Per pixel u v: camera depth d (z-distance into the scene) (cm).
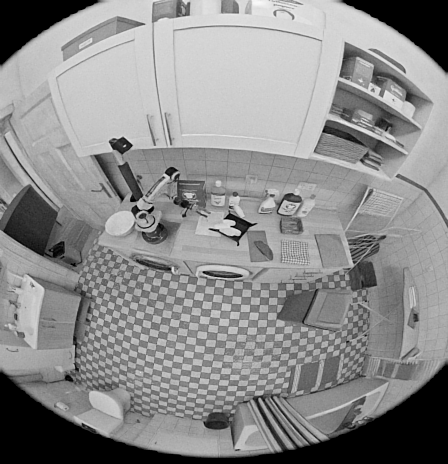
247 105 44.6
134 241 98.7
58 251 134.6
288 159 94.9
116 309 135.0
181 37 18.5
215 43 21.7
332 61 19.1
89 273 159.9
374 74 22.9
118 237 101.6
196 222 111.9
